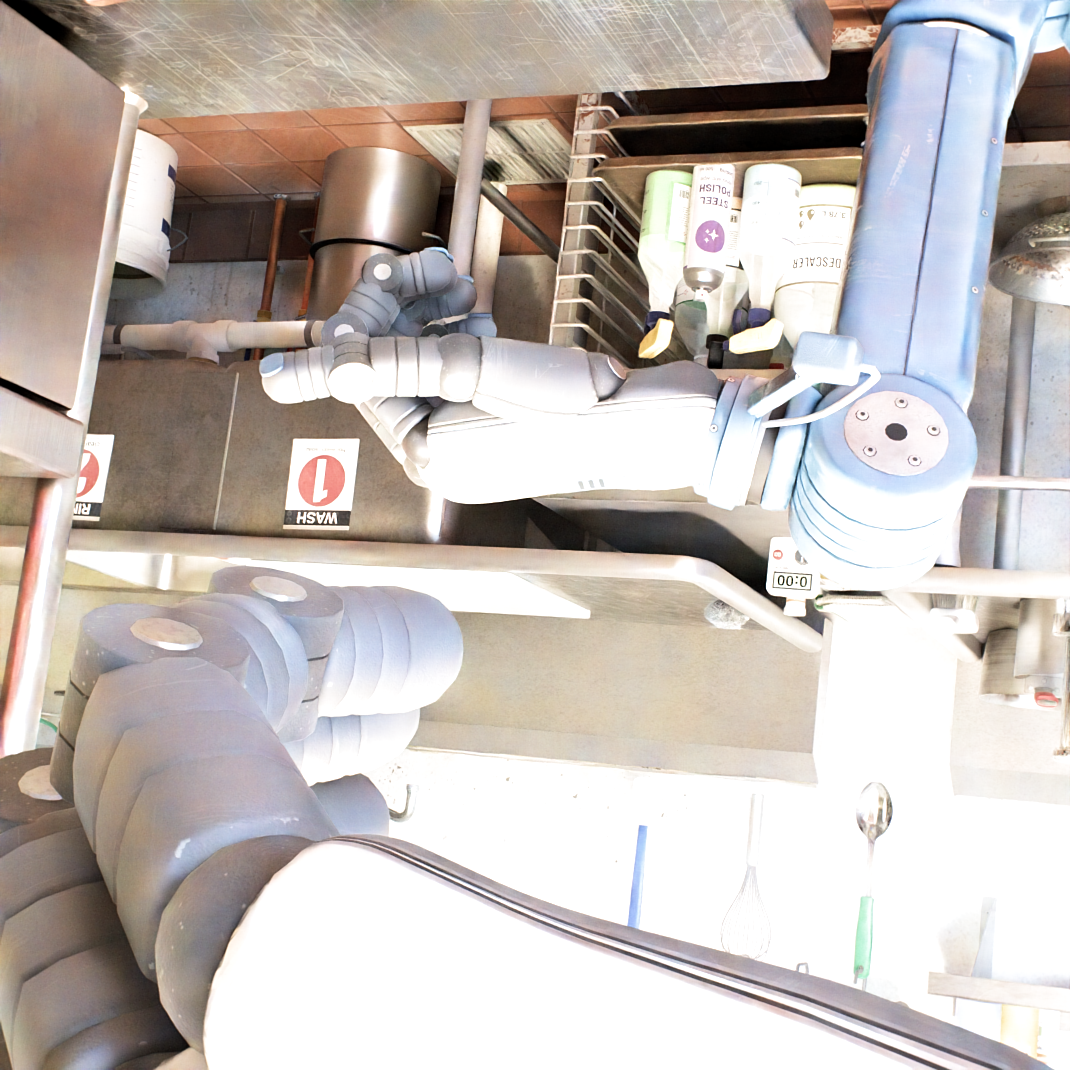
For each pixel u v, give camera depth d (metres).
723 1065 0.143
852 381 0.783
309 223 3.990
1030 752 3.137
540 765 3.539
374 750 0.278
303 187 3.919
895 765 3.287
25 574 1.132
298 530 2.979
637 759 3.444
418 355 0.848
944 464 0.846
